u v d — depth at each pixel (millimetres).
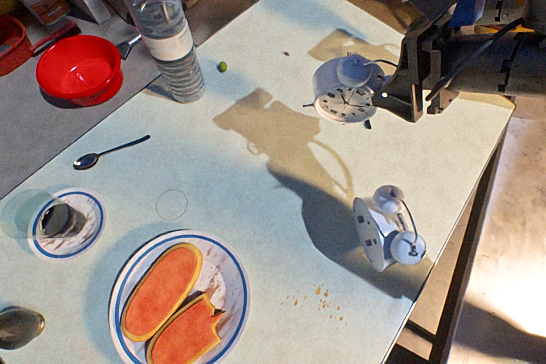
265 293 418
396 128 552
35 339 370
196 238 424
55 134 1271
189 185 472
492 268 482
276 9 651
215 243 422
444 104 296
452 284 507
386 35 649
